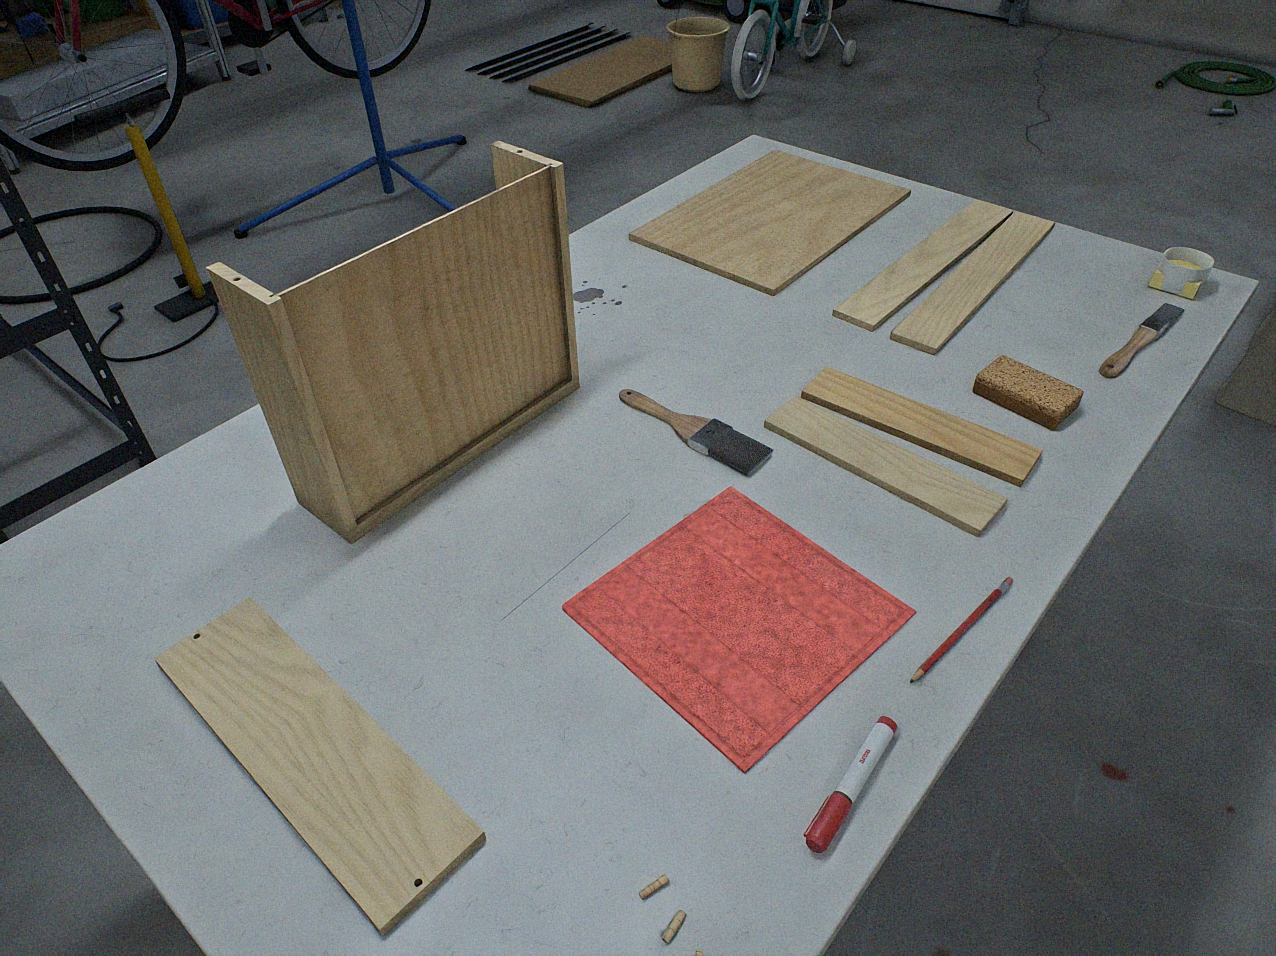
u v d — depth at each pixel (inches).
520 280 38.55
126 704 31.76
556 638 33.44
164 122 115.09
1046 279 51.50
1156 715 65.82
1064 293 50.34
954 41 179.76
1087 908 55.90
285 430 35.01
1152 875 57.30
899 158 139.04
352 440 35.18
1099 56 171.13
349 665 32.76
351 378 33.75
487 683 32.04
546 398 43.20
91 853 60.09
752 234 55.38
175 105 115.13
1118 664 69.19
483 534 37.52
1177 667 68.86
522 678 32.16
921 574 35.31
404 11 204.95
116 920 56.81
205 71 177.49
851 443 40.55
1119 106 152.43
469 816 28.35
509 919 26.00
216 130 154.47
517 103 160.42
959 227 55.42
